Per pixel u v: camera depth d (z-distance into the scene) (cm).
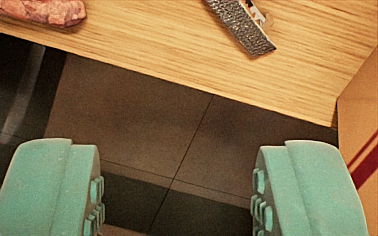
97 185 9.4
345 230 8.2
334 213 8.4
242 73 40.0
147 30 38.4
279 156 9.7
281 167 9.4
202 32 38.1
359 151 35.9
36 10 35.2
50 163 9.2
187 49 39.1
